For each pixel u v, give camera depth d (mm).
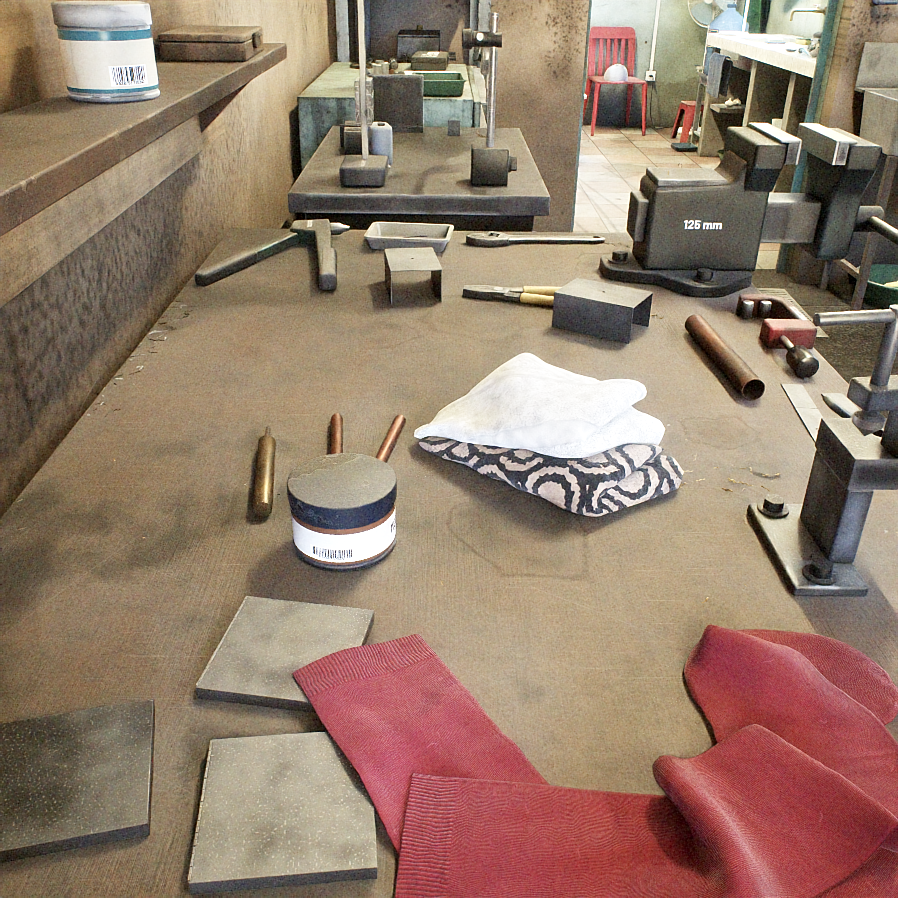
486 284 1108
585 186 5501
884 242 3792
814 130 1081
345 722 456
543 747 456
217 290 1075
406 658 509
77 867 393
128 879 388
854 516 568
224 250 1222
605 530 632
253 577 578
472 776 436
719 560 602
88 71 639
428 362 891
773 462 721
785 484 691
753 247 1097
